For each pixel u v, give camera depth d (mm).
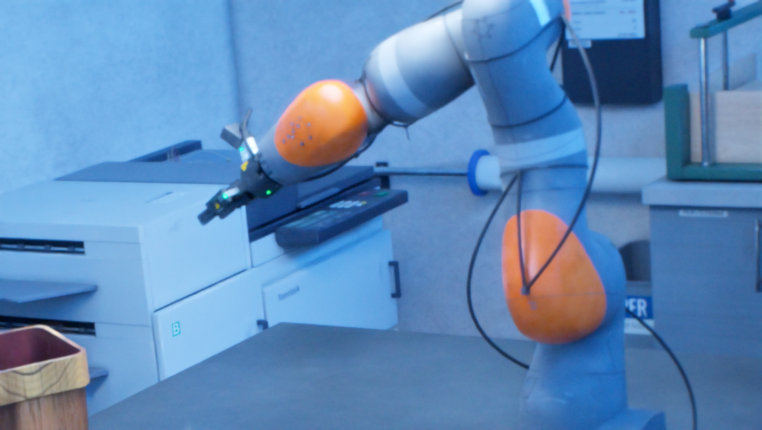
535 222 2920
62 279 4397
